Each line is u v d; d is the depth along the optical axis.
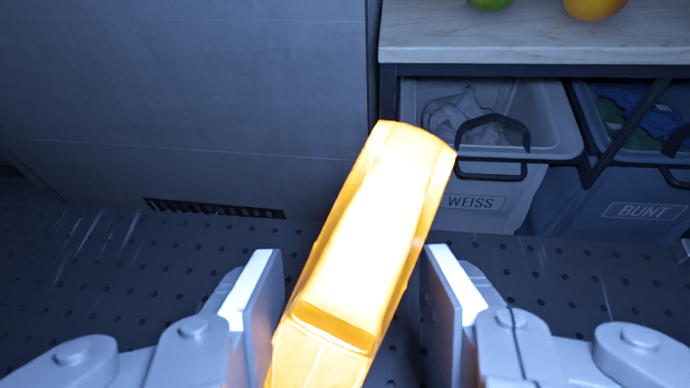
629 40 0.376
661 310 0.314
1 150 1.362
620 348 0.060
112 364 0.063
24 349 0.333
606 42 0.376
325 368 0.093
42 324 0.346
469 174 0.544
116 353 0.065
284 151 0.921
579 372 0.062
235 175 1.033
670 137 0.520
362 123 0.808
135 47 0.737
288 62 0.711
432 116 0.762
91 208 0.424
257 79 0.755
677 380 0.053
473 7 0.421
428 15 0.431
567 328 0.311
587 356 0.066
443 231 0.374
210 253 0.378
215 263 0.371
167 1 0.649
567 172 0.673
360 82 0.723
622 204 0.633
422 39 0.403
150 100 0.849
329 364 0.093
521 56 0.389
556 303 0.324
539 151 0.550
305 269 0.099
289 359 0.094
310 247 0.374
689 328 0.304
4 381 0.058
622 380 0.058
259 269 0.096
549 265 0.345
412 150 0.102
